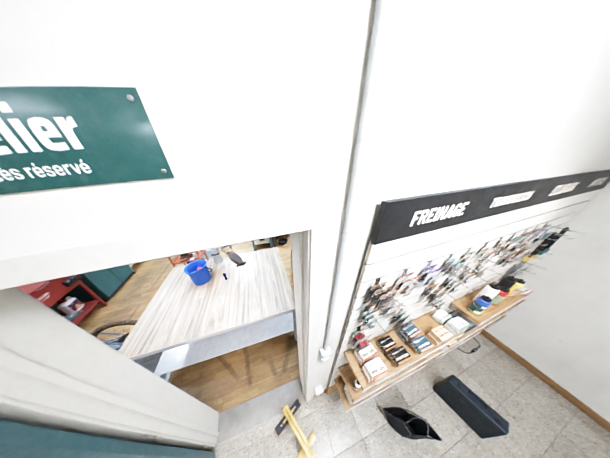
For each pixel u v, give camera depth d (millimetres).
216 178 276
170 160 241
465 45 292
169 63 190
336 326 793
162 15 169
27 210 214
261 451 1240
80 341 535
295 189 336
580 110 530
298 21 207
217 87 216
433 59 287
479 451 1179
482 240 772
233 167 275
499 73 347
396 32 248
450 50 288
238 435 1319
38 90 165
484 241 789
